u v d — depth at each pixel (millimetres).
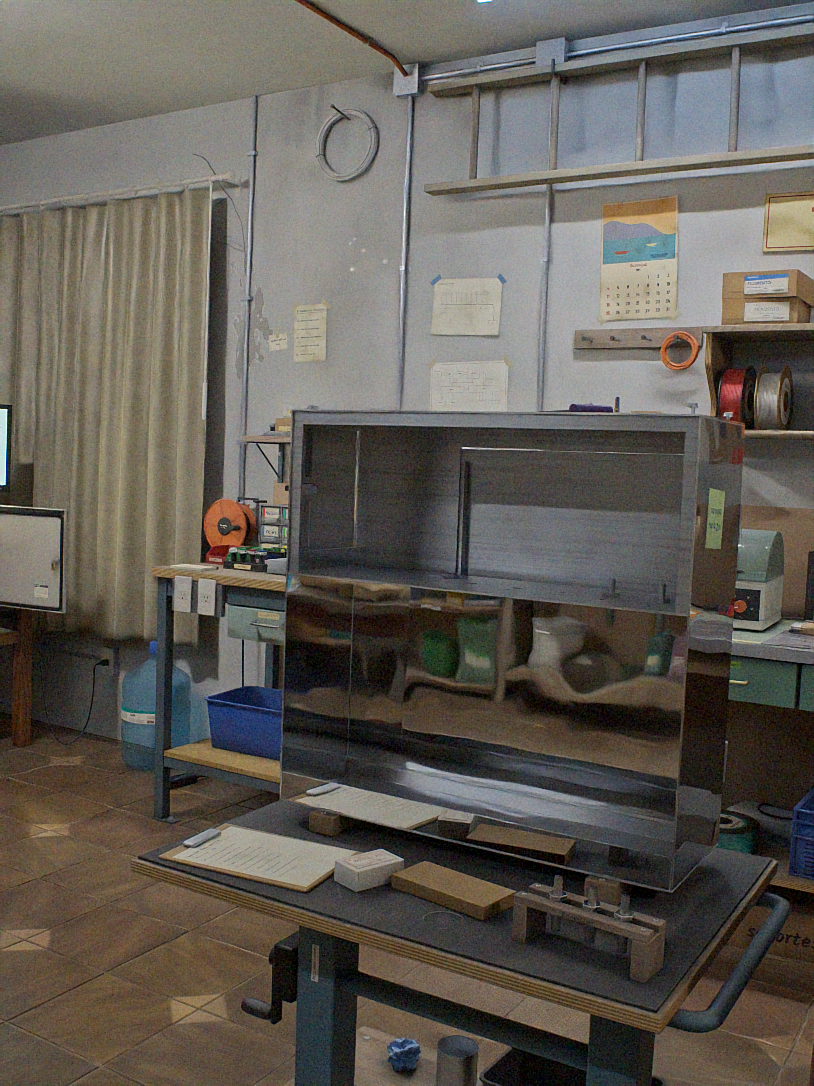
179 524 4179
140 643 4493
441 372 3706
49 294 4553
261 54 3639
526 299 3535
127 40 3545
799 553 3124
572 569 1633
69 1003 2353
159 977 2497
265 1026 2299
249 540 4103
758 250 3147
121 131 4438
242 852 1502
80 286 4436
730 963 2683
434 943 1247
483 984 2532
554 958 1219
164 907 2894
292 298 4020
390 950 1265
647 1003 1120
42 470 4600
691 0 3072
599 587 1612
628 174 3280
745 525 3201
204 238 4128
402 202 3761
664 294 3295
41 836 3384
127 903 2908
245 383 4131
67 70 3843
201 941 2698
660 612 1338
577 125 3418
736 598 2811
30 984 2429
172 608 3501
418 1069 1775
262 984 2487
